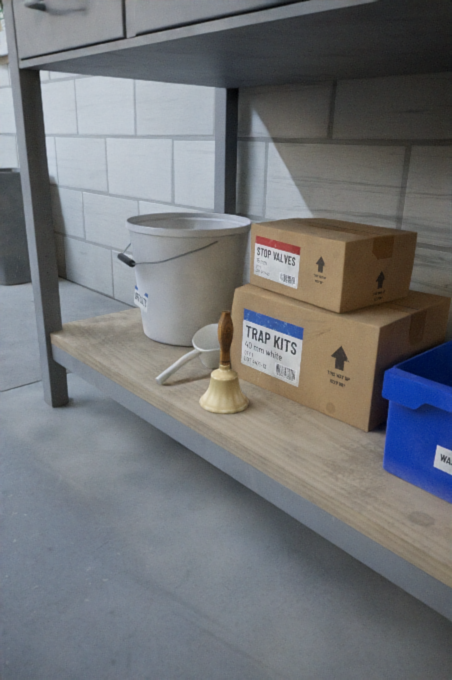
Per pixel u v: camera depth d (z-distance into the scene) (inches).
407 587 24.41
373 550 25.44
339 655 26.77
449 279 43.71
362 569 32.17
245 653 26.77
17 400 51.80
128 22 29.89
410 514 25.60
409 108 43.09
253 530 35.20
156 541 34.08
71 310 78.77
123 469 41.38
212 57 33.35
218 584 30.88
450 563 22.67
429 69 36.88
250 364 38.37
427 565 23.34
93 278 88.17
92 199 82.92
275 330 35.93
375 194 46.99
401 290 35.66
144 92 67.77
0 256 88.89
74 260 91.76
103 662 26.17
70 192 87.61
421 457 26.93
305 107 50.38
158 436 46.04
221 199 57.91
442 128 41.52
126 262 43.54
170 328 44.99
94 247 85.73
